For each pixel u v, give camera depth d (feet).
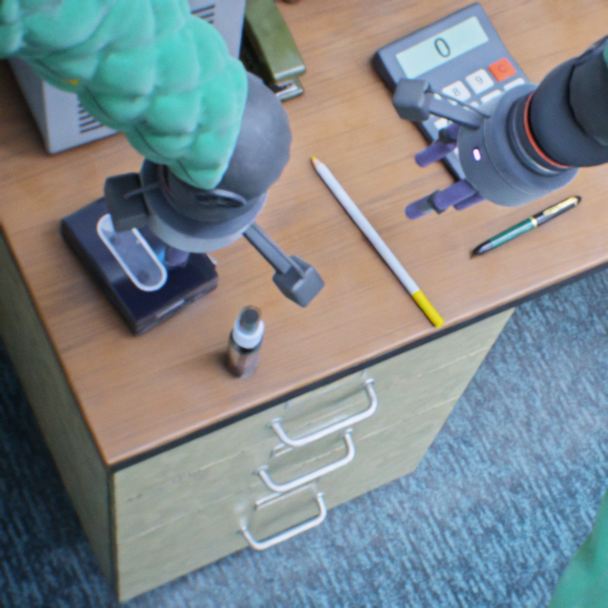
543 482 6.633
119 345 3.929
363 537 6.349
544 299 7.019
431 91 3.314
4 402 6.255
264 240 3.125
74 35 1.892
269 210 4.190
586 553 1.800
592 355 6.951
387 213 4.268
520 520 6.535
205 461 4.411
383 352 4.098
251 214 3.048
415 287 4.159
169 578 5.720
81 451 4.646
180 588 6.093
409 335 4.124
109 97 2.173
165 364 3.935
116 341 3.932
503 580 6.405
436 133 4.361
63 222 3.930
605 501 1.785
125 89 2.137
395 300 4.159
